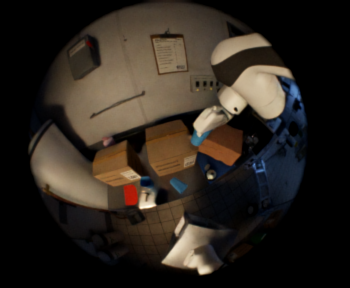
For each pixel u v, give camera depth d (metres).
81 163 0.448
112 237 0.434
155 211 0.990
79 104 0.391
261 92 0.058
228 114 0.238
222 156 0.508
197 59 0.437
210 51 0.380
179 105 0.714
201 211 0.894
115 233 0.557
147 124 0.754
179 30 0.236
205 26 0.183
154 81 0.514
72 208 0.312
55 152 0.200
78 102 0.376
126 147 0.453
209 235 0.238
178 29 0.229
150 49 0.332
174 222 0.839
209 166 0.493
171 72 0.463
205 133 0.293
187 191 0.452
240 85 0.076
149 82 0.510
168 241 0.607
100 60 0.263
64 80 0.180
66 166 0.276
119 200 0.436
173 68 0.444
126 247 0.441
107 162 0.394
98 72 0.319
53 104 0.210
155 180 0.530
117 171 0.388
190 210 0.940
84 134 0.578
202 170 0.527
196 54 0.404
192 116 0.794
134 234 0.685
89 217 0.475
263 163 0.841
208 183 0.459
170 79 0.531
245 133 1.666
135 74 0.438
